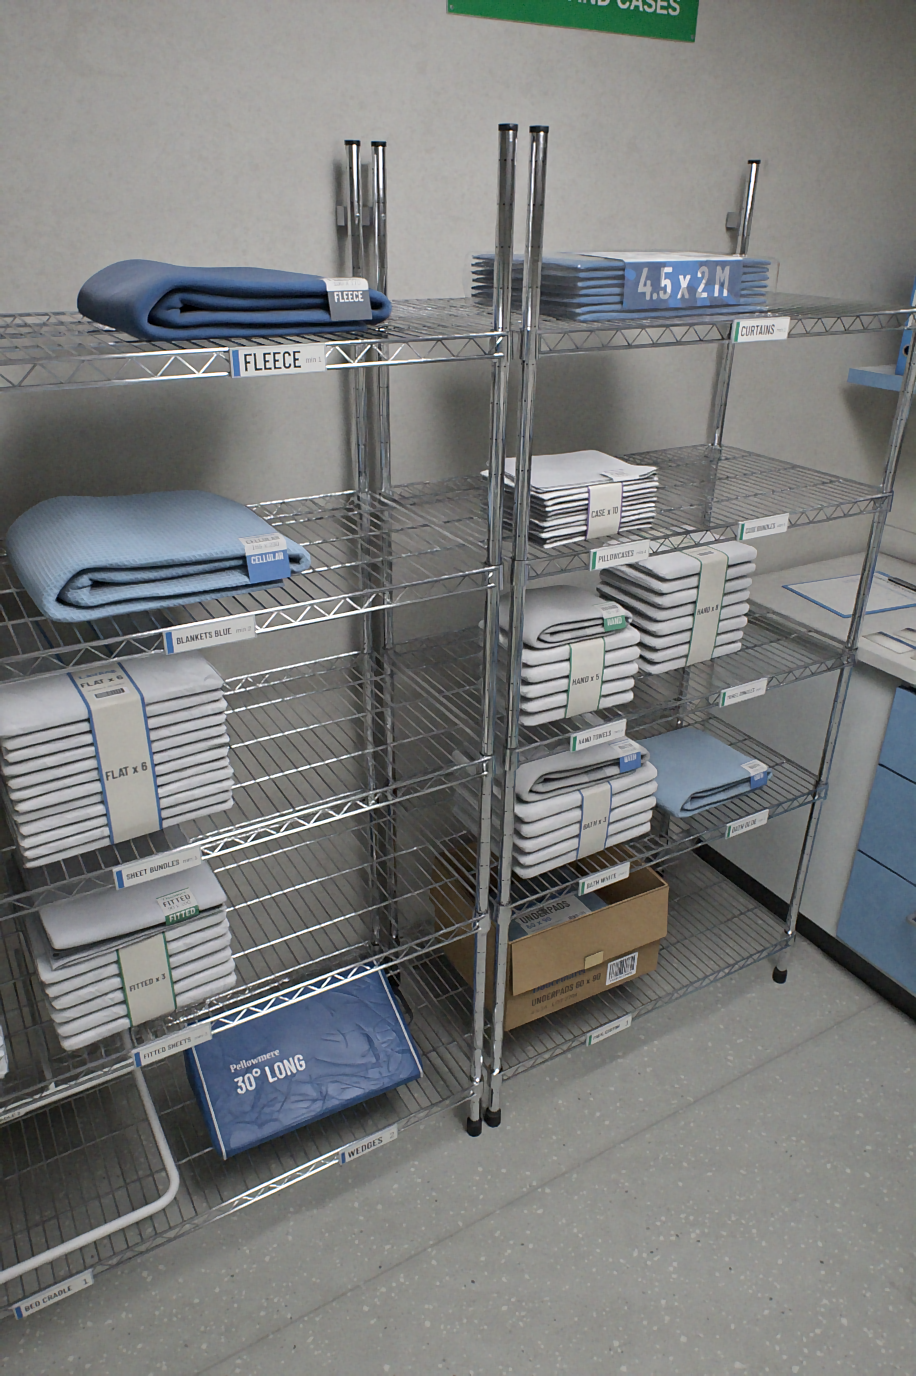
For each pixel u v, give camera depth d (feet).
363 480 6.018
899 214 7.705
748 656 8.257
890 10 6.875
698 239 6.818
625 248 6.545
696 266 4.983
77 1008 4.800
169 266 4.042
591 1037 6.923
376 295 4.236
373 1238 6.060
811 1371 5.403
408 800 6.966
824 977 8.181
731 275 5.129
